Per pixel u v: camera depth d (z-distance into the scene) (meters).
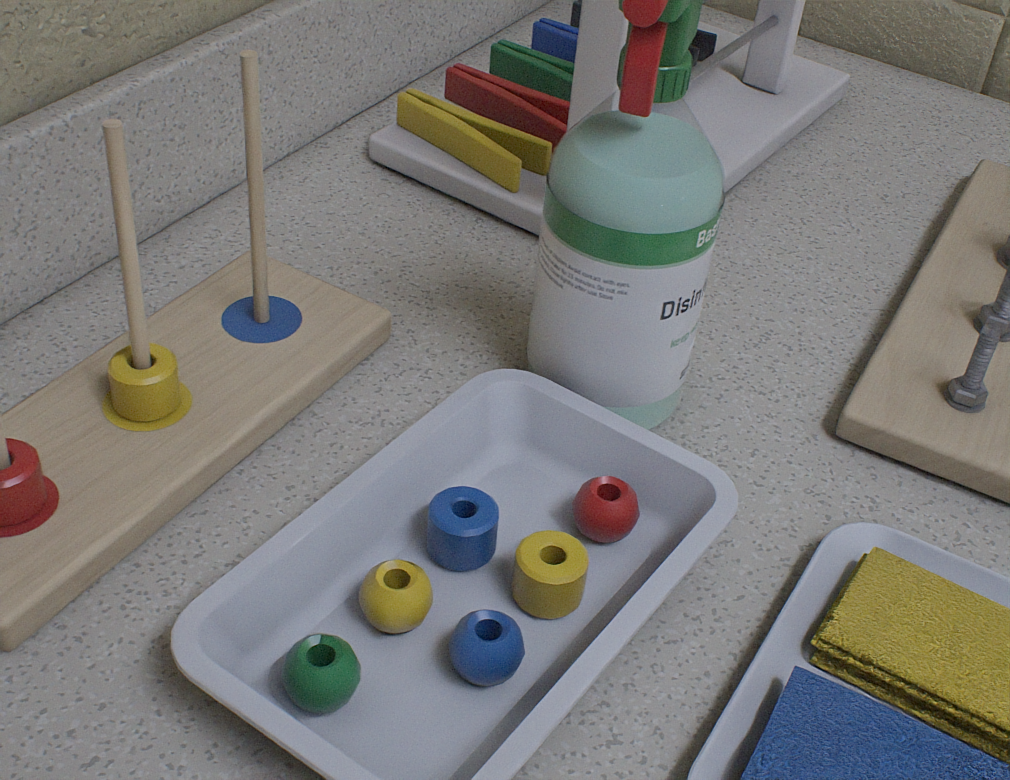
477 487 0.629
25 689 0.523
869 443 0.668
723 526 0.577
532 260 0.788
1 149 0.650
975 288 0.762
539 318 0.650
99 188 0.719
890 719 0.517
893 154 0.927
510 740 0.481
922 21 1.012
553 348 0.646
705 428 0.680
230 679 0.492
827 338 0.750
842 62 1.038
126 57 0.723
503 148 0.801
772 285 0.787
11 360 0.678
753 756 0.500
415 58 0.939
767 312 0.765
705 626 0.577
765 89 0.936
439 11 0.941
